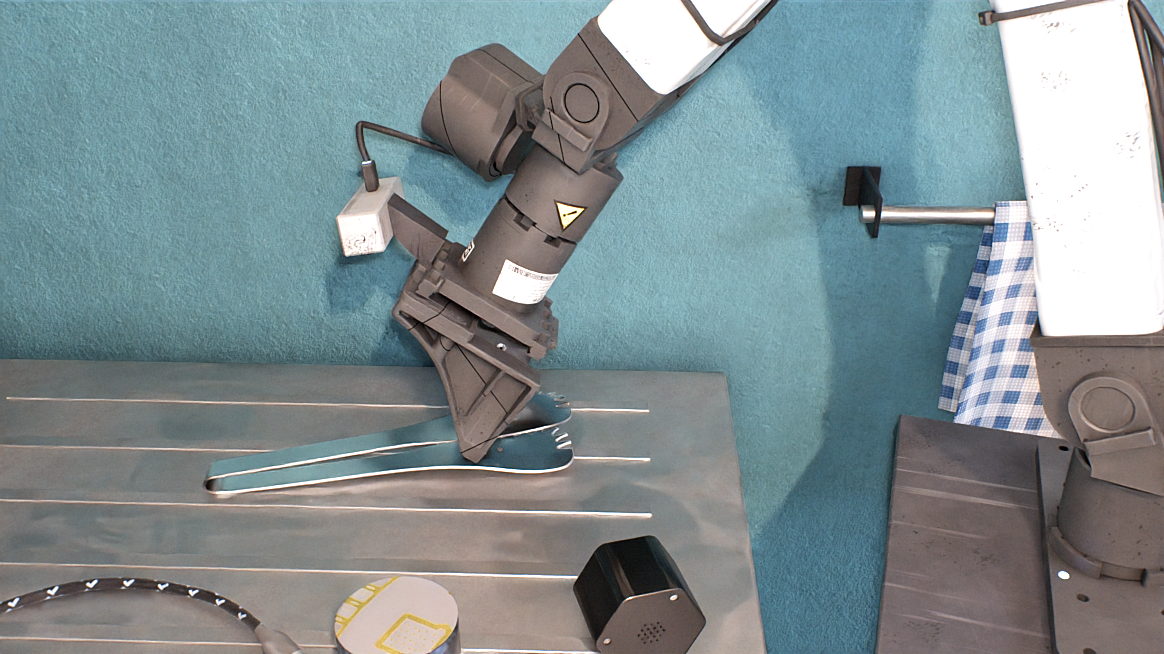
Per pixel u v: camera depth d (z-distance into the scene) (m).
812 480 0.934
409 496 0.726
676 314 0.866
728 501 0.721
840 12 0.754
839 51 0.766
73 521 0.703
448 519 0.705
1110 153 0.512
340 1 0.762
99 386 0.844
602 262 0.847
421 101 0.793
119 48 0.782
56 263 0.864
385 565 0.664
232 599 0.641
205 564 0.665
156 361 0.902
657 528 0.697
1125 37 0.494
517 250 0.682
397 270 0.856
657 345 0.879
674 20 0.586
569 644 0.608
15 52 0.786
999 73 0.769
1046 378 0.561
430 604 0.564
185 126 0.808
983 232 0.786
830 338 0.871
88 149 0.819
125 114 0.805
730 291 0.855
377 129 0.702
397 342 0.886
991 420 0.825
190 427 0.796
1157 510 0.567
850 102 0.782
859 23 0.757
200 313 0.880
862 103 0.782
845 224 0.826
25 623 0.622
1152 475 0.547
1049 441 0.704
